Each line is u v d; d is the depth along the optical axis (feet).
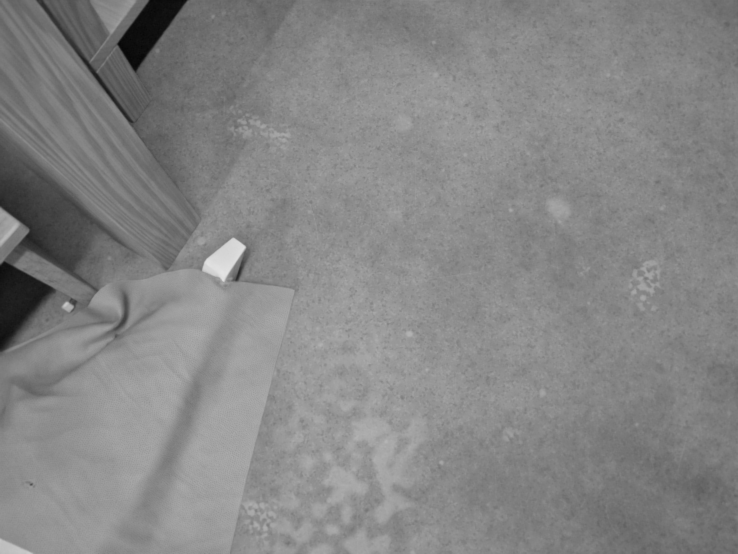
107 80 2.450
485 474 2.346
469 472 2.349
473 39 2.788
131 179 2.040
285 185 2.644
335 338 2.483
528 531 2.294
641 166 2.623
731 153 2.626
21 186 2.675
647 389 2.404
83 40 2.244
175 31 2.837
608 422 2.379
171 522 2.327
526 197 2.603
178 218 2.437
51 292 2.559
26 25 1.407
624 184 2.606
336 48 2.795
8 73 1.425
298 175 2.654
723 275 2.503
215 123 2.722
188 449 2.372
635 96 2.700
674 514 2.295
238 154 2.684
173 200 2.339
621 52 2.753
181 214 2.443
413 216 2.596
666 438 2.359
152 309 2.420
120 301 2.435
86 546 2.154
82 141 1.749
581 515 2.302
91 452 2.213
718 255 2.523
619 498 2.313
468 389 2.422
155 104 2.752
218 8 2.860
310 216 2.608
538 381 2.422
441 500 2.328
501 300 2.502
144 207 2.187
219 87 2.763
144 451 2.222
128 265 2.578
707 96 2.692
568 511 2.307
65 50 1.540
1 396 2.364
